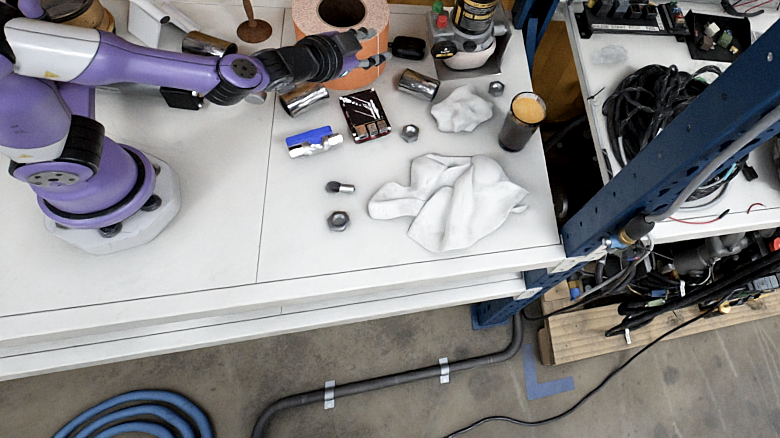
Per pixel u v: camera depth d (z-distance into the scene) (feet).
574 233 3.051
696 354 6.186
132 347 3.031
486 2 3.110
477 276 3.086
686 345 6.204
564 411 5.401
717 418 5.873
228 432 4.463
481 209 3.130
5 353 2.844
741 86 1.705
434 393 5.108
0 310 2.217
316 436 4.641
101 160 2.178
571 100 6.558
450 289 3.775
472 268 2.956
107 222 2.266
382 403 4.928
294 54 2.212
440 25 3.225
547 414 5.335
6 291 2.255
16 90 1.613
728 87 1.766
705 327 5.914
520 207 3.163
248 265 2.604
